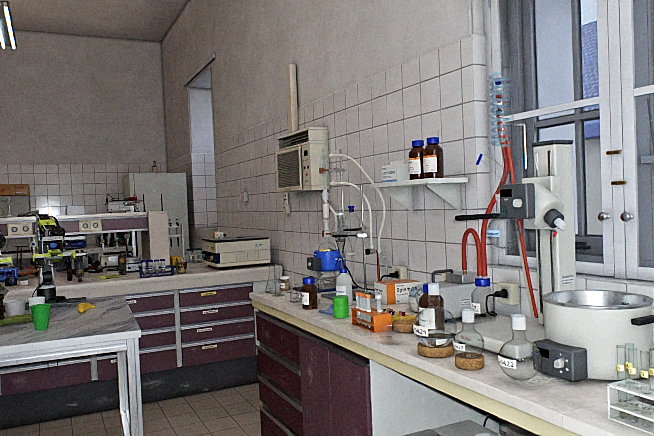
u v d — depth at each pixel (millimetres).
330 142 3582
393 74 2907
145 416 3815
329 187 3613
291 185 3822
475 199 2399
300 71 3959
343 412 2218
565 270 1769
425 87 2671
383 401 2078
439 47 2576
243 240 4698
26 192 6932
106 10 6952
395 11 2877
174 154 7917
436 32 2590
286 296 2924
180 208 6906
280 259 4459
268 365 2972
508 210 1676
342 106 3416
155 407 3980
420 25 2695
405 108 2826
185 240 6935
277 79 4350
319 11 3648
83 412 3891
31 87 7622
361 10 3177
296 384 2638
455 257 2536
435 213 2650
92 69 7948
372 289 3001
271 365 2930
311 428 2507
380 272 3118
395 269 2907
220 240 4270
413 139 2779
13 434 3595
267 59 4519
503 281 2262
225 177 5707
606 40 1888
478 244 2093
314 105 3765
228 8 5367
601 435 1132
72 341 2287
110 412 3917
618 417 1181
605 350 1396
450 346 1697
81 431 3599
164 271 4044
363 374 2058
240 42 5099
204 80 6634
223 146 5715
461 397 1537
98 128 7988
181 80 7297
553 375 1446
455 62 2470
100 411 3938
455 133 2493
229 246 4300
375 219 3137
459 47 2441
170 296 4054
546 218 1622
